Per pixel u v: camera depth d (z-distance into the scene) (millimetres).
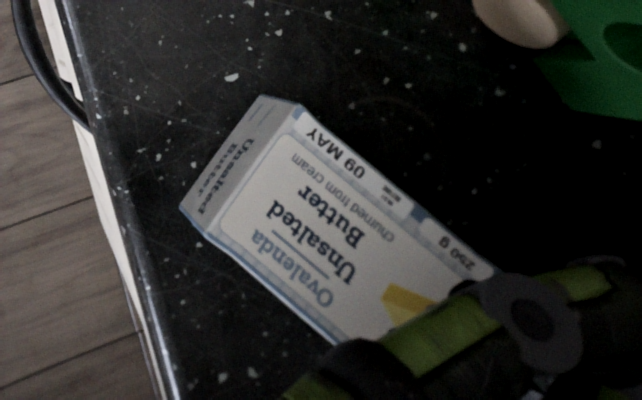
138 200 275
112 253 1173
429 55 296
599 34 249
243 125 273
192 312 276
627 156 304
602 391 140
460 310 137
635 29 252
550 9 265
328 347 282
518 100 300
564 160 301
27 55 338
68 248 1163
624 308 138
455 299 140
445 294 248
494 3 284
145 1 281
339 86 290
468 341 132
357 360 130
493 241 294
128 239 278
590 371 146
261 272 240
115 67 277
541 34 273
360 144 289
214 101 282
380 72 293
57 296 1157
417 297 246
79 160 1175
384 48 293
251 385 277
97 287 1166
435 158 293
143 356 1170
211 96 282
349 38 292
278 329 280
